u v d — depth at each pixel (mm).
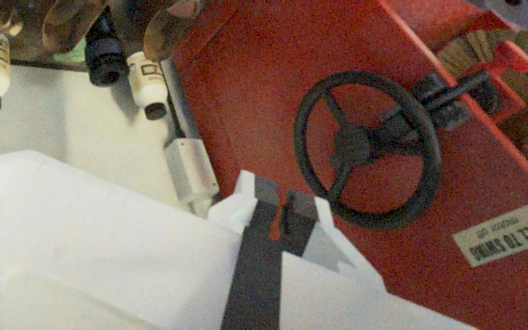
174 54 933
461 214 440
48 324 87
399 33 529
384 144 476
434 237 457
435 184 428
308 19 648
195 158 740
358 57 568
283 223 161
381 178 514
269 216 151
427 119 447
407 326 103
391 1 916
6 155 128
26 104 694
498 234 412
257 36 731
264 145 674
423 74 496
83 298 93
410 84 506
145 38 684
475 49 577
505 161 418
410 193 484
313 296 105
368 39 561
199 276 103
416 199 437
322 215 150
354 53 574
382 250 498
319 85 557
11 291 91
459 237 437
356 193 536
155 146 774
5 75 599
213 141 775
